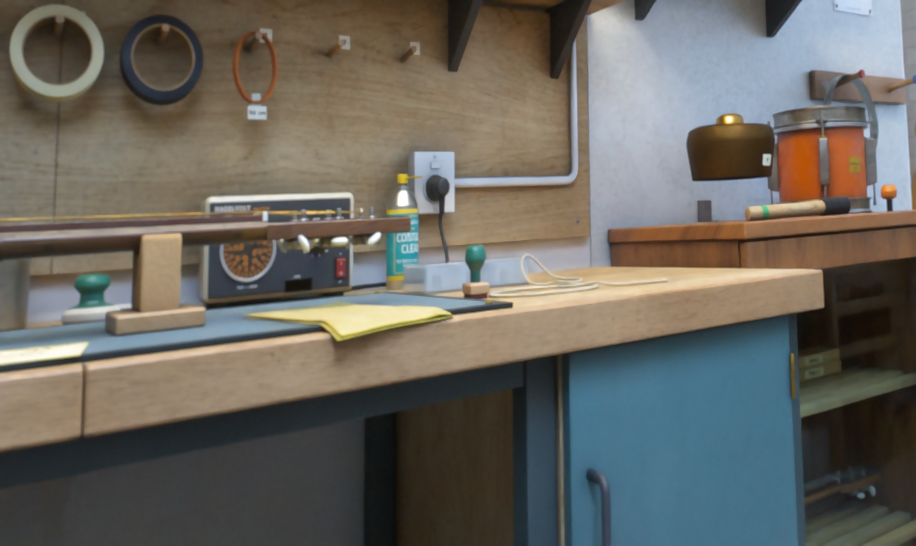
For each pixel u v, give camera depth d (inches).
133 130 49.45
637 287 45.53
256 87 53.97
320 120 56.31
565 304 38.98
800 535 49.83
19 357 28.13
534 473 39.17
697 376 44.72
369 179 58.02
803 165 72.87
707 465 44.56
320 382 31.77
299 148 55.28
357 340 32.79
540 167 66.77
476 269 44.95
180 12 51.62
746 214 60.30
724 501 45.06
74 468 28.46
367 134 58.24
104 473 47.58
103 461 28.99
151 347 29.22
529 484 38.96
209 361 29.50
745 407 46.69
